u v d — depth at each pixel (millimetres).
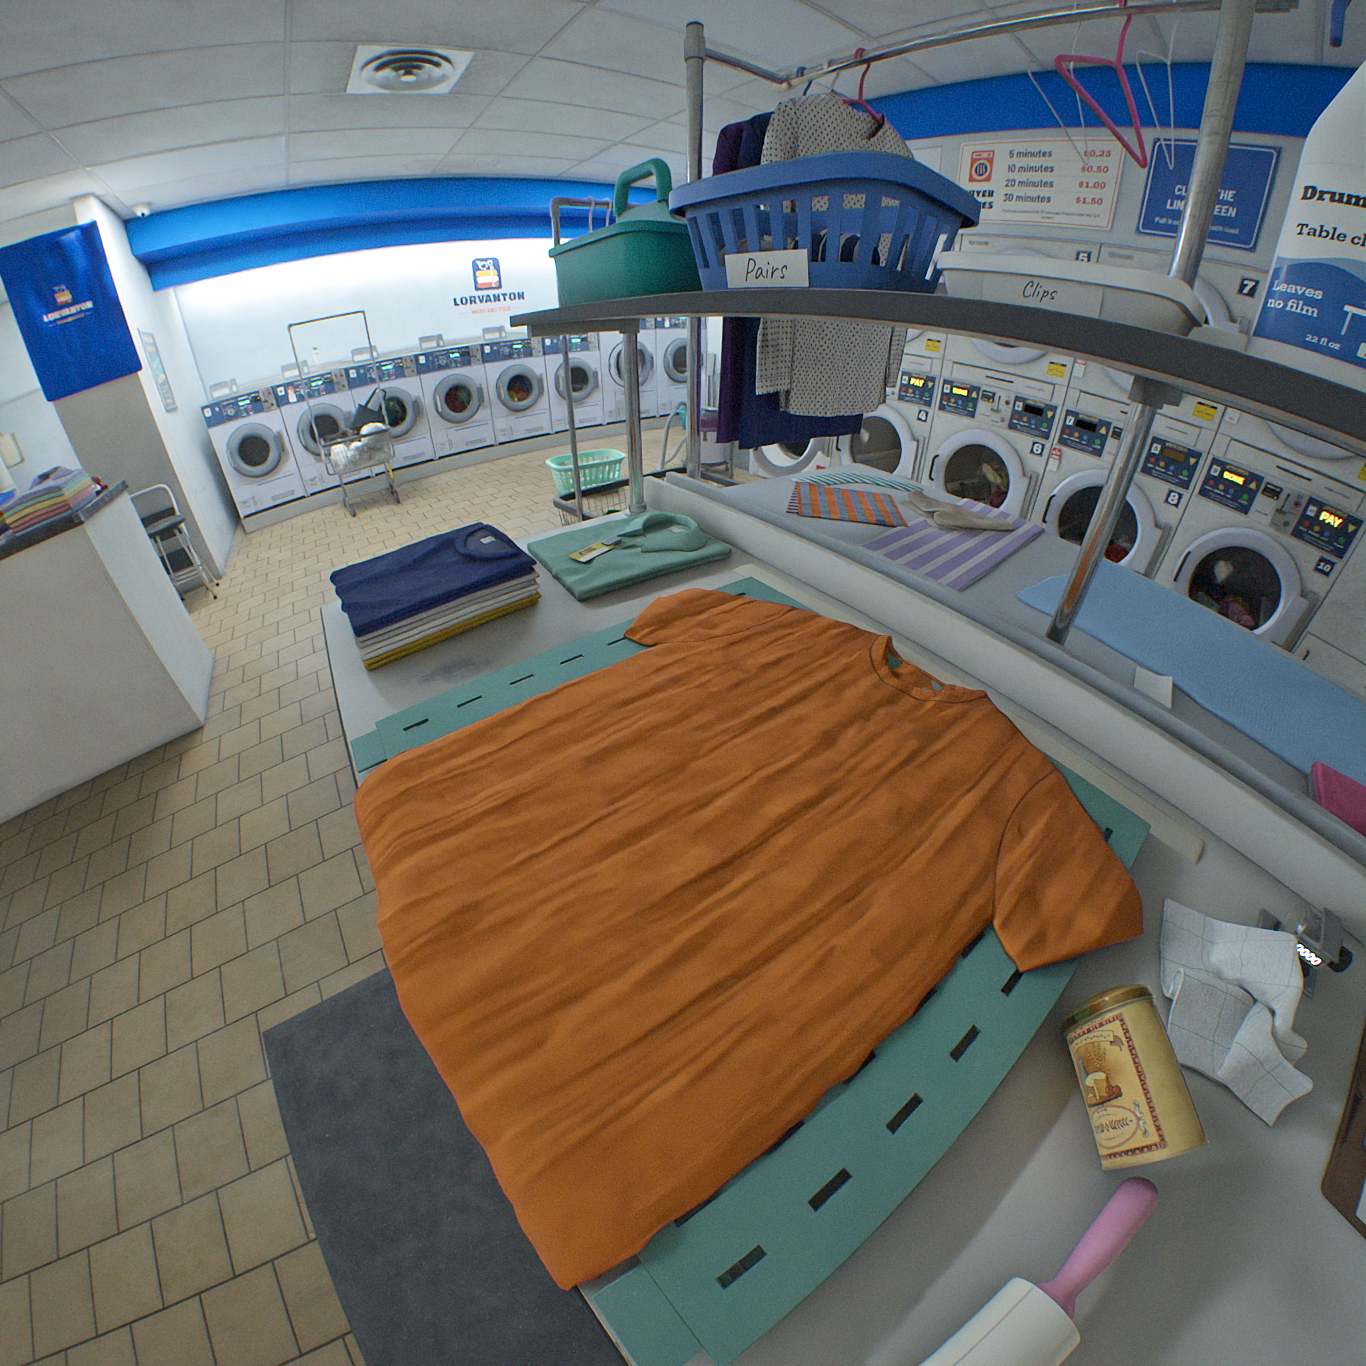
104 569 1360
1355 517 1326
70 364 1823
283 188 2557
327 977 1148
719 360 7008
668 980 350
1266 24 596
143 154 1408
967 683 663
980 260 280
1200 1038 292
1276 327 185
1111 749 535
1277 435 1467
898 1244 228
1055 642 622
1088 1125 266
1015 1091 294
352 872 1406
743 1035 318
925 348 2724
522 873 417
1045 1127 271
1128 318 232
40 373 1728
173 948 1133
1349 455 1250
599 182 3936
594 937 374
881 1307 201
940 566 944
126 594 1487
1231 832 430
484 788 487
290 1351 507
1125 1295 177
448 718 574
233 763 1735
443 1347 568
